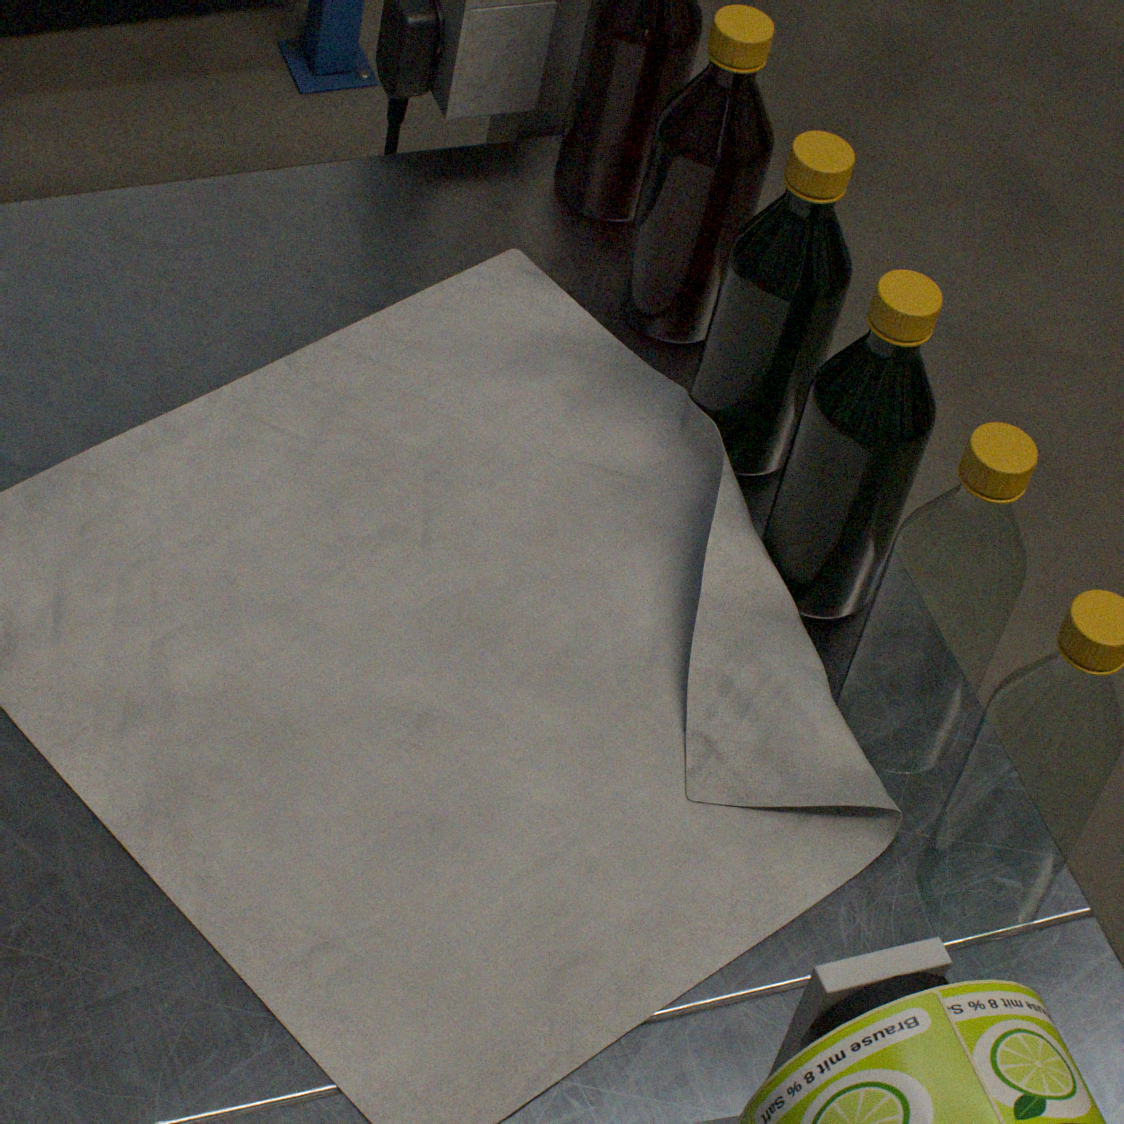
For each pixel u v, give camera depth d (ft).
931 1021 3.071
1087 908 4.156
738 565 4.351
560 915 3.987
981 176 9.741
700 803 4.161
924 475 8.714
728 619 4.310
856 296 9.210
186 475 4.417
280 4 9.725
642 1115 3.796
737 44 4.373
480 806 4.089
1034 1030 3.118
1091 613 3.683
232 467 4.444
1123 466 8.896
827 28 10.158
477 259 4.862
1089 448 8.923
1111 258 9.569
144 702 4.108
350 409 4.570
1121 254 9.593
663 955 3.971
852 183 9.592
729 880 4.077
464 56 4.865
